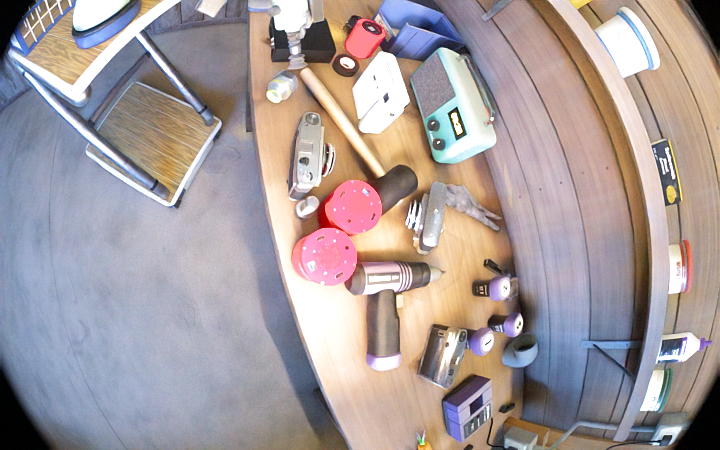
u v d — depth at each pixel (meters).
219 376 0.916
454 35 0.582
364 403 0.374
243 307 1.066
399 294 0.414
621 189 0.327
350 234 0.371
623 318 0.317
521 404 0.580
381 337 0.366
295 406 1.036
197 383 0.850
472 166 0.626
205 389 0.859
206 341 0.939
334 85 0.485
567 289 0.484
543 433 0.380
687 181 0.155
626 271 0.323
